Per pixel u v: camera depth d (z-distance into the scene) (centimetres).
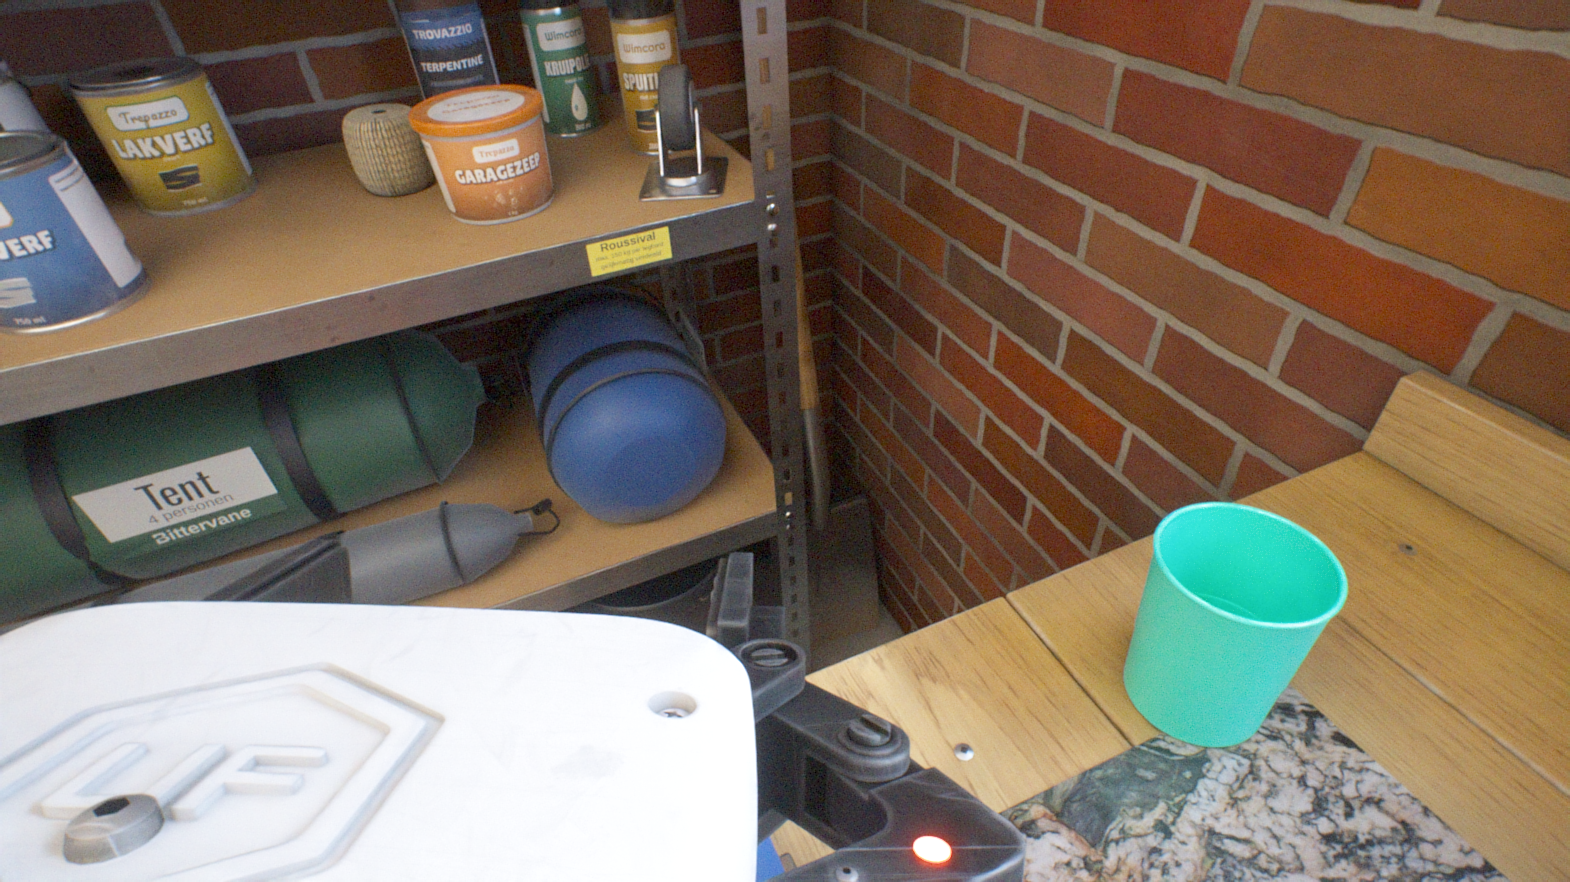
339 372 92.8
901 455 129.9
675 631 10.7
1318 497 52.1
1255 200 59.5
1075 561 93.9
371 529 88.3
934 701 42.4
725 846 7.3
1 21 78.9
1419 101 48.2
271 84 89.7
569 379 91.8
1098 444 84.0
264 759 7.6
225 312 63.6
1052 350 86.4
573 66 86.5
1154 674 38.8
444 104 72.3
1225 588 41.1
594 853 6.7
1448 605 45.2
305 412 90.2
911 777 11.3
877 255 117.2
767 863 29.8
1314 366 59.0
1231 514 38.7
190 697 8.6
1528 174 44.5
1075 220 77.4
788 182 74.5
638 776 7.7
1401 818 36.5
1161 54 63.2
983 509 110.4
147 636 10.1
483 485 106.8
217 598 14.2
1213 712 37.5
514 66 98.0
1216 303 65.3
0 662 9.5
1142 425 77.2
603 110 98.0
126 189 86.2
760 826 12.6
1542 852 35.2
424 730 8.2
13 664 9.5
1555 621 44.1
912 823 10.3
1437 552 48.1
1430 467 51.5
